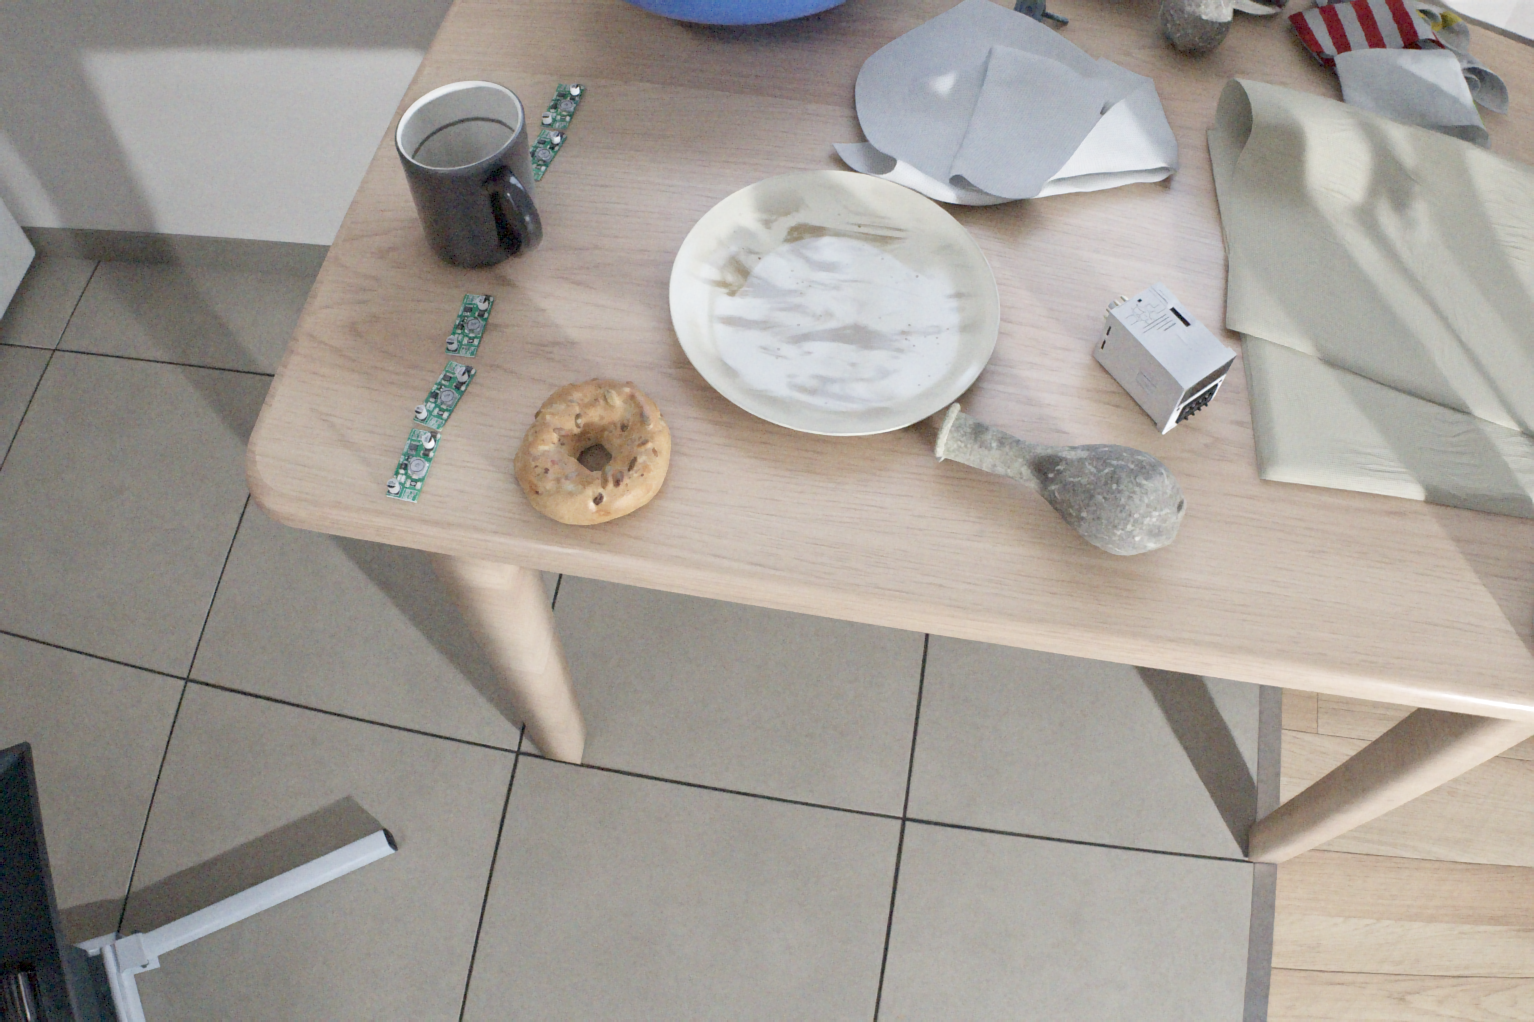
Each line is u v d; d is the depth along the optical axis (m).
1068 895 1.318
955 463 0.687
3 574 1.434
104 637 1.404
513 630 0.981
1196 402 0.687
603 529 0.661
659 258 0.743
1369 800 1.059
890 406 0.688
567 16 0.846
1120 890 1.322
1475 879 1.326
